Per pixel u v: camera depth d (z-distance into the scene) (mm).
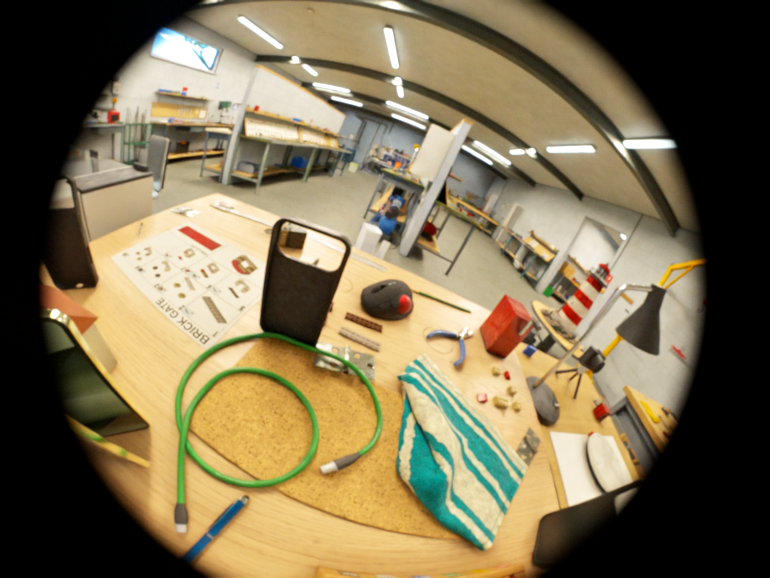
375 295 395
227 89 3586
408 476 169
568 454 309
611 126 1294
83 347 52
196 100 2987
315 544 102
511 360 448
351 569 89
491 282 3872
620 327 301
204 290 280
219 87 3313
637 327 252
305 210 3127
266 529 99
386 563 99
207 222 420
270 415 192
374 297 393
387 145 11437
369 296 395
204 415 155
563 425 393
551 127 2458
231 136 2671
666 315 1516
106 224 249
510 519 147
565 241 4637
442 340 415
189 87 2574
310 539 105
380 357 326
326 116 4804
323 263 471
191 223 390
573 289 6187
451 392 308
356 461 185
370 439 212
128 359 144
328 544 105
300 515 122
